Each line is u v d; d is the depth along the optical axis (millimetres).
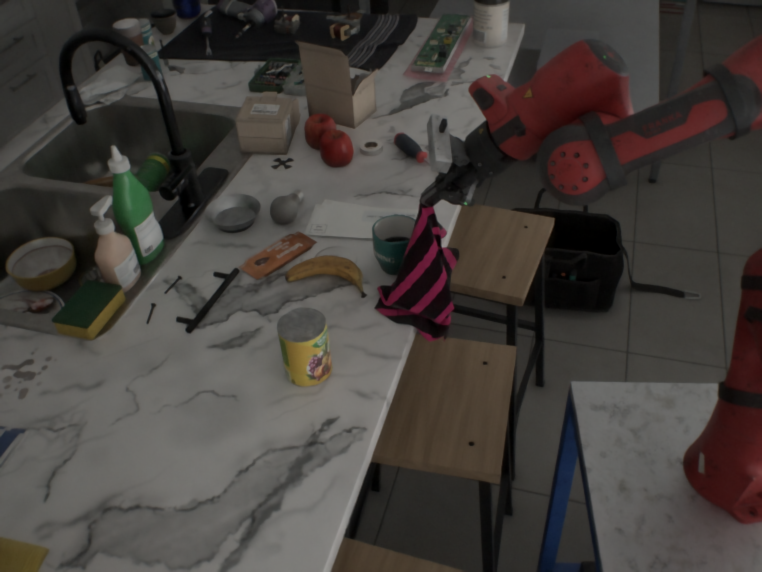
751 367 1014
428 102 1852
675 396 1295
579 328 2521
